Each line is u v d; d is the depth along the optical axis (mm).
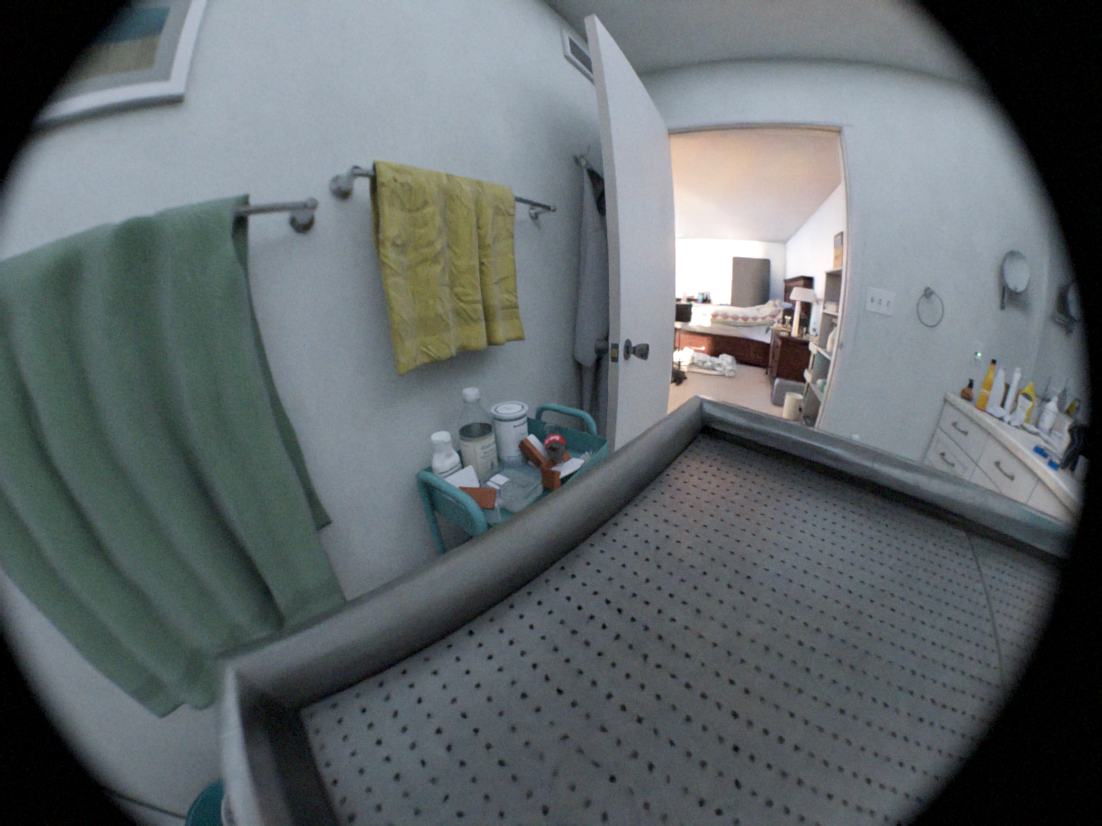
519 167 734
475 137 593
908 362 741
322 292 447
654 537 370
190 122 167
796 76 564
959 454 481
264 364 362
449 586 265
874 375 888
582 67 802
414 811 102
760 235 4725
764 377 3477
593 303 1023
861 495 337
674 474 495
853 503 328
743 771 98
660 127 976
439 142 527
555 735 165
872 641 140
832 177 1503
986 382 355
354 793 102
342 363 508
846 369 980
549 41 653
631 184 735
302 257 401
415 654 239
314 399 477
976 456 375
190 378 242
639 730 158
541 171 808
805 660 163
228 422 301
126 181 129
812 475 420
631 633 250
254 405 320
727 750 120
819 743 87
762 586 261
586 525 390
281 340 409
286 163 320
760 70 656
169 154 166
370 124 400
